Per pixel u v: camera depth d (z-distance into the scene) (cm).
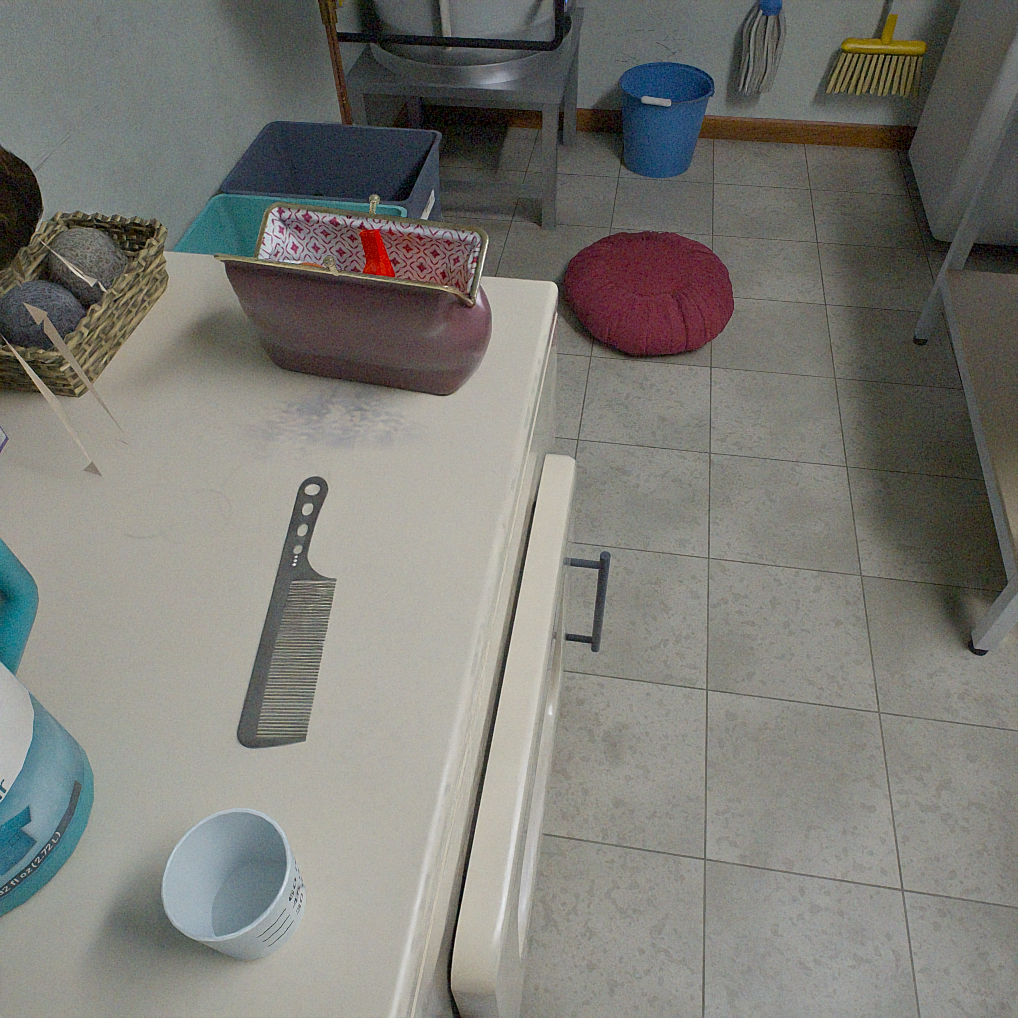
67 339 67.7
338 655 55.3
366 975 43.1
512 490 64.8
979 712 150.2
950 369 210.0
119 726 52.3
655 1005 121.5
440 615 57.2
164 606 58.0
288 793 49.3
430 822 48.1
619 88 283.2
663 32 267.9
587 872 133.6
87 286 75.4
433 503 63.7
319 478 65.3
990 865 133.2
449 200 266.6
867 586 168.2
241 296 66.7
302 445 68.0
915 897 130.3
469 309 67.4
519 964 79.4
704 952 125.9
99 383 73.4
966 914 128.6
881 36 252.7
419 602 57.9
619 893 131.5
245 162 176.2
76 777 46.9
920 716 149.9
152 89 146.9
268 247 71.4
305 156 191.0
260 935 40.2
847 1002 121.3
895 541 175.4
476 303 67.5
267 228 71.5
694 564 172.4
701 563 172.6
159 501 64.3
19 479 66.1
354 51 241.4
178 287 82.4
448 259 71.1
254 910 44.9
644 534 177.8
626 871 133.6
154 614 57.6
